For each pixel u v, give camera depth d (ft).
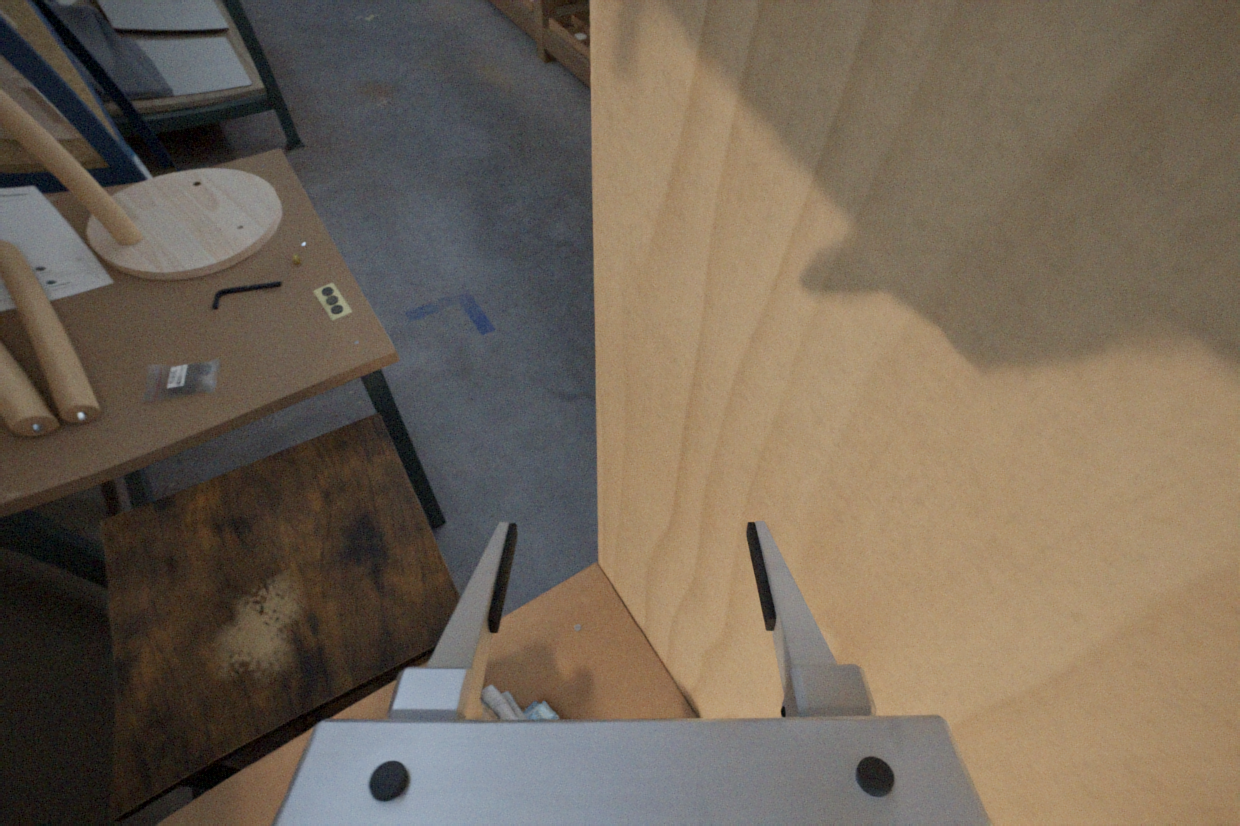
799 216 0.652
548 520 5.140
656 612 1.804
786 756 0.361
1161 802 0.596
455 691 0.424
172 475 5.222
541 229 7.195
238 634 2.774
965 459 0.604
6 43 3.831
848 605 0.900
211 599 2.858
